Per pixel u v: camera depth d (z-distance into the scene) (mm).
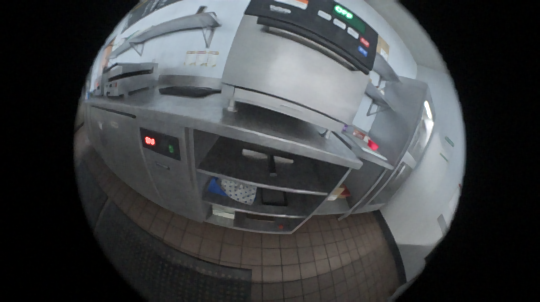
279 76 327
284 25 197
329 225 1065
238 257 624
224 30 628
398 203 918
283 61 302
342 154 395
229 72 312
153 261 270
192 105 378
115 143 307
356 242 862
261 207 650
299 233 934
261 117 464
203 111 352
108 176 433
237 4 474
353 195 1162
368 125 1105
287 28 204
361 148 641
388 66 498
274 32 249
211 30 587
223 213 720
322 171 657
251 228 741
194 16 336
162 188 477
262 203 673
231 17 557
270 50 282
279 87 345
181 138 336
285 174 596
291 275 561
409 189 800
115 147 321
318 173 691
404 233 574
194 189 496
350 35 226
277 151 771
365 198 973
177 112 291
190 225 698
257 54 288
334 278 509
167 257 374
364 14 380
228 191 672
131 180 467
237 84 335
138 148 339
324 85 338
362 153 584
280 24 196
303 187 547
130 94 339
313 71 316
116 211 307
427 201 410
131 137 307
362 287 315
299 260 690
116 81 184
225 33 646
